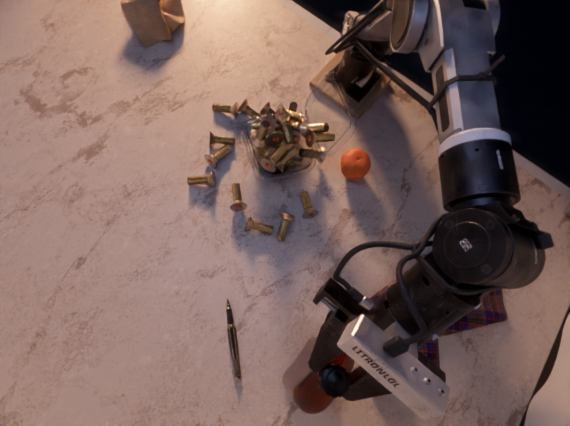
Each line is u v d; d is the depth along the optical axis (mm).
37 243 574
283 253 617
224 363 549
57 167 620
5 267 557
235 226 623
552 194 724
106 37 722
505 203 269
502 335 615
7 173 606
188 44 741
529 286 651
